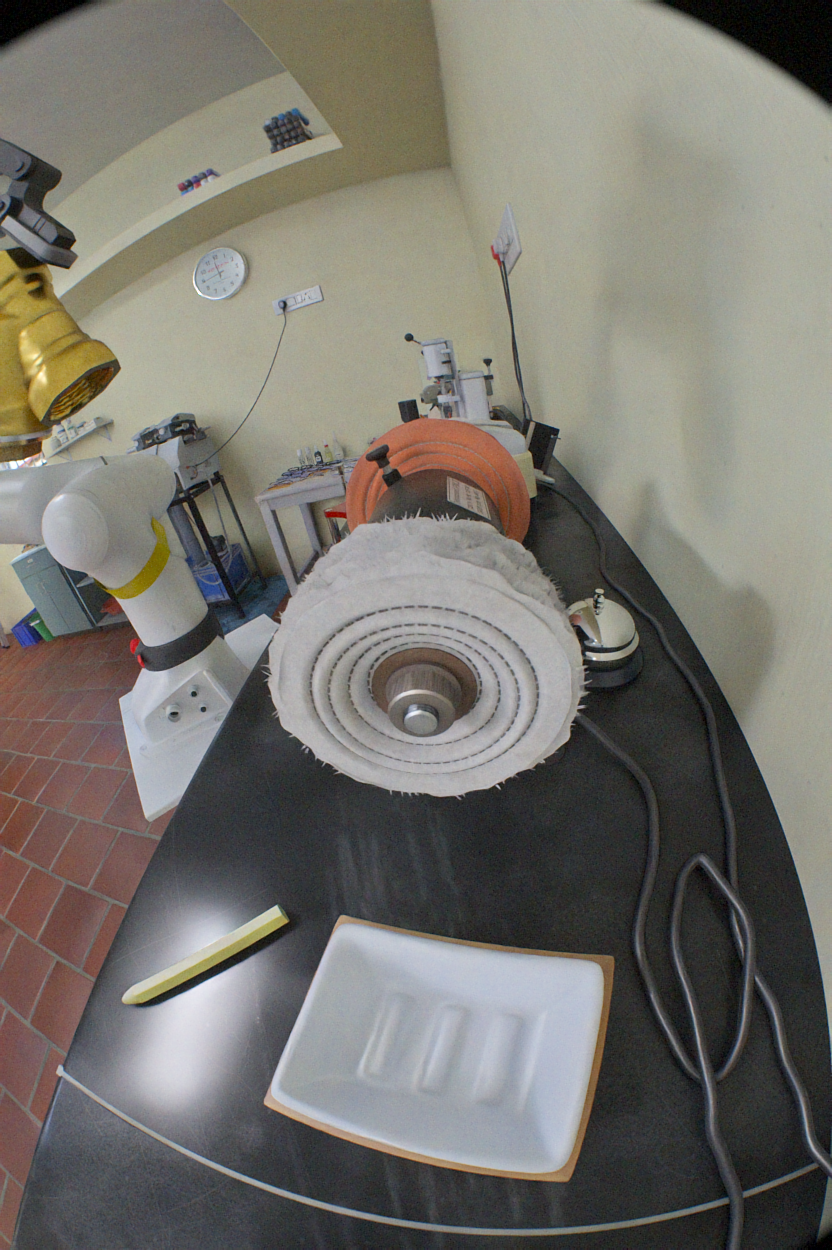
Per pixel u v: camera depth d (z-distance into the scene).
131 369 1.894
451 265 1.388
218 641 0.597
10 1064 0.589
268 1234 0.070
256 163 0.858
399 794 0.269
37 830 1.361
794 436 0.130
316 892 0.226
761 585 0.194
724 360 0.167
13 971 0.856
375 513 0.231
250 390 1.951
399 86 0.453
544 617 0.125
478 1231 0.066
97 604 2.731
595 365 0.422
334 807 0.272
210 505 2.454
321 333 1.709
